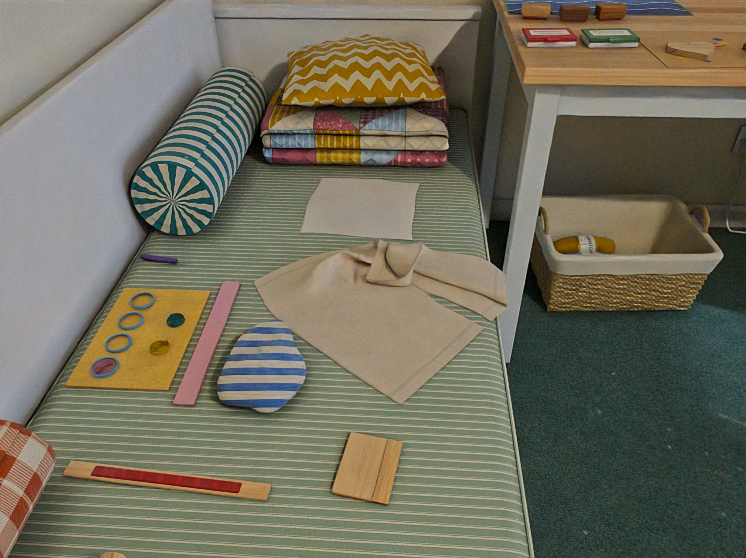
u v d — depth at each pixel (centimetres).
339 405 82.5
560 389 141.8
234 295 100.4
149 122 119.3
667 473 123.7
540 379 144.3
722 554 110.3
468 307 98.1
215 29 157.1
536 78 102.0
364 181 131.6
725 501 118.7
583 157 185.5
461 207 123.1
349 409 82.0
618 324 159.3
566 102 108.3
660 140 180.5
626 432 131.9
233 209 123.2
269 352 85.0
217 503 71.1
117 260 108.0
